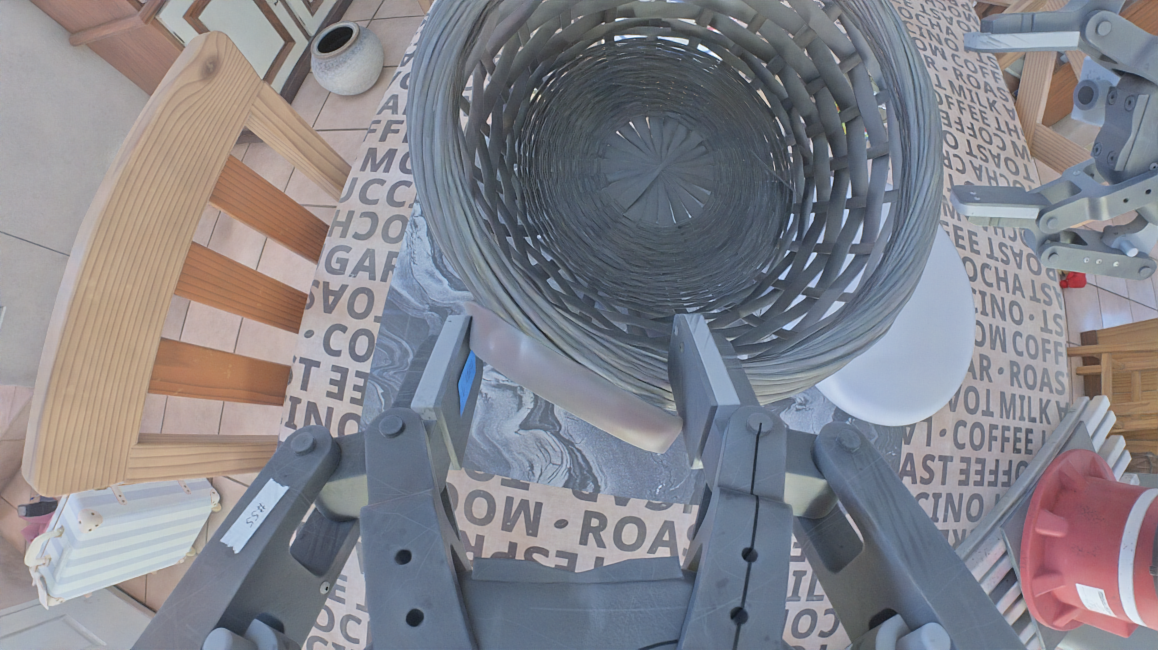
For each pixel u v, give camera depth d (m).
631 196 0.239
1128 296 1.155
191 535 0.969
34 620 0.647
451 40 0.124
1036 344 0.354
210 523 1.042
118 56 0.812
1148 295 1.152
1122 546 0.189
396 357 0.363
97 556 0.637
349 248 0.385
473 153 0.163
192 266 0.289
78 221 0.891
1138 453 0.763
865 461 0.065
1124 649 0.360
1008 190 0.130
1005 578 0.285
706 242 0.246
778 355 0.157
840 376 0.323
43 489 0.165
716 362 0.092
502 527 0.334
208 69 0.244
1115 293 1.159
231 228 1.257
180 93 0.227
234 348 1.165
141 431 1.104
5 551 0.802
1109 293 1.157
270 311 0.399
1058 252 0.119
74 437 0.188
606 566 0.055
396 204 0.395
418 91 0.123
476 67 0.152
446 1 0.122
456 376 0.093
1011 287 0.370
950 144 0.411
